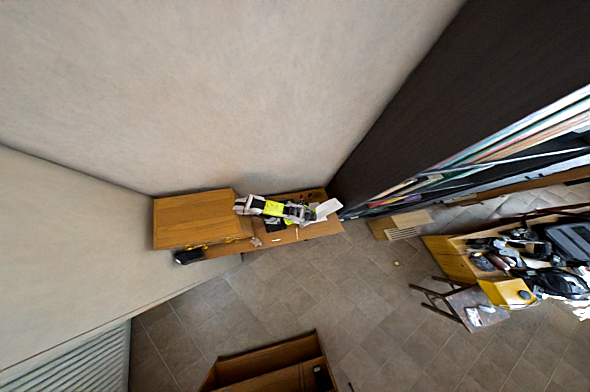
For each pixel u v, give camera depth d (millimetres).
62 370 809
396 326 1343
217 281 1418
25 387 692
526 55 180
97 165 386
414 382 1199
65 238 328
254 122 354
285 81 278
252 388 913
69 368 828
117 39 188
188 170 486
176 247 543
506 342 1335
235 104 301
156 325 1265
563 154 504
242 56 229
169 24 185
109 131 304
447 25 243
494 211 1872
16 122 255
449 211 1839
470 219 1809
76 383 837
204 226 534
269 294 1395
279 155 506
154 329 1254
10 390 671
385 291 1452
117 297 387
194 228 529
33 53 186
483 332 1356
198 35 199
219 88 267
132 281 434
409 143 345
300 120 376
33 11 158
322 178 791
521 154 430
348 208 719
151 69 223
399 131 359
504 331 1367
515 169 608
